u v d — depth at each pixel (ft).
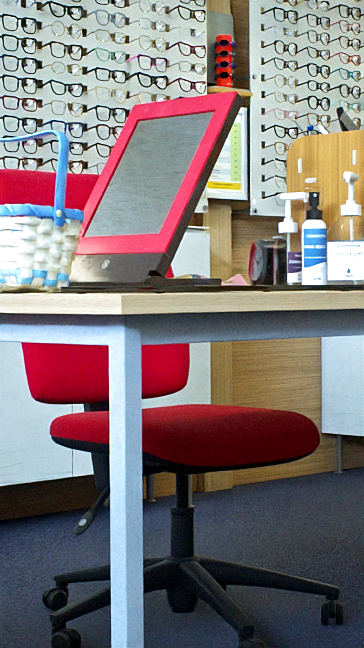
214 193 16.270
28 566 12.131
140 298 5.555
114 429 5.707
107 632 9.783
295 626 9.919
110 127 14.737
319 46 17.372
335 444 18.318
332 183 7.612
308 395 17.927
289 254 7.622
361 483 17.113
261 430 9.471
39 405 13.641
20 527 14.119
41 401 10.164
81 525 9.468
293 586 9.929
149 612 10.379
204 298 5.805
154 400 14.707
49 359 10.112
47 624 10.027
